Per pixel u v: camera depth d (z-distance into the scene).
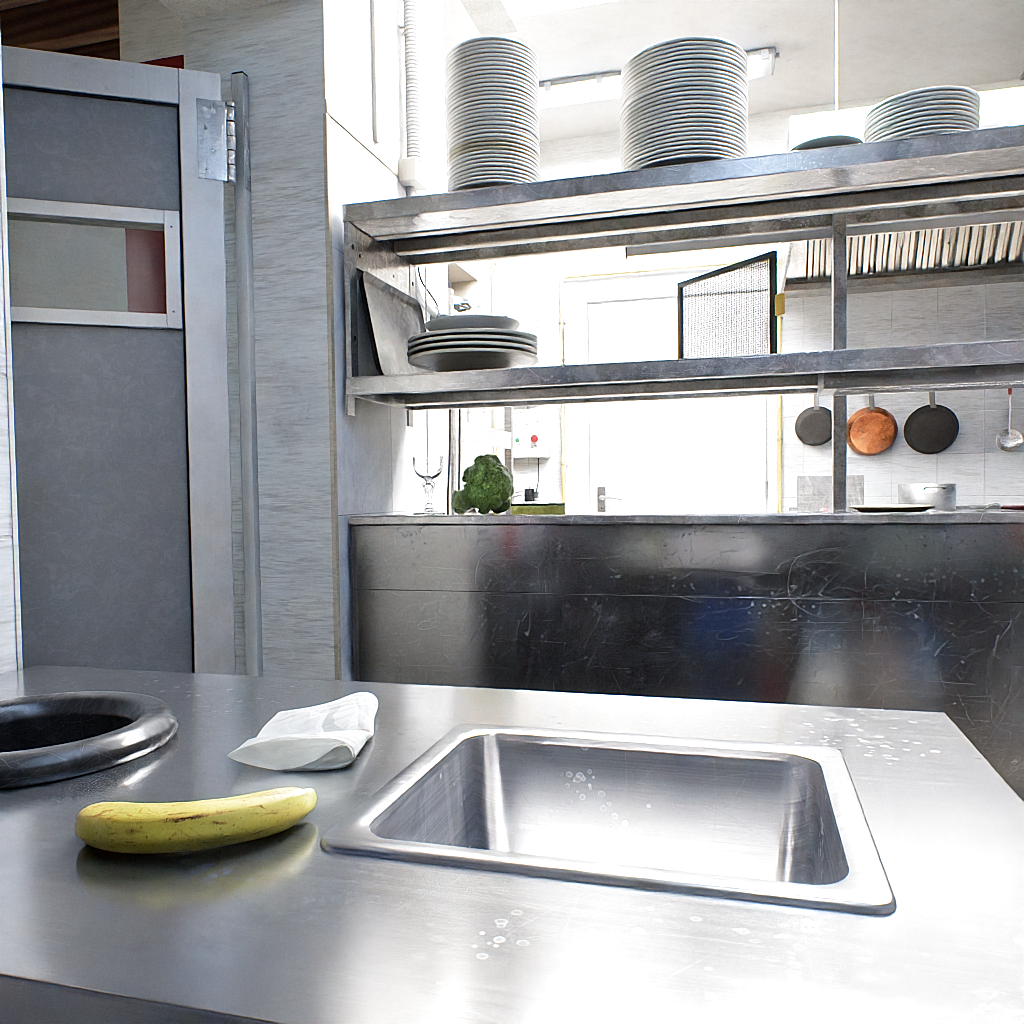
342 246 1.886
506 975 0.363
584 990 0.352
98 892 0.445
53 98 1.706
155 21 2.076
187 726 0.763
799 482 3.921
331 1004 0.344
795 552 1.632
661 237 2.046
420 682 1.858
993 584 1.540
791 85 3.827
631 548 1.719
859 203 1.810
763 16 3.264
